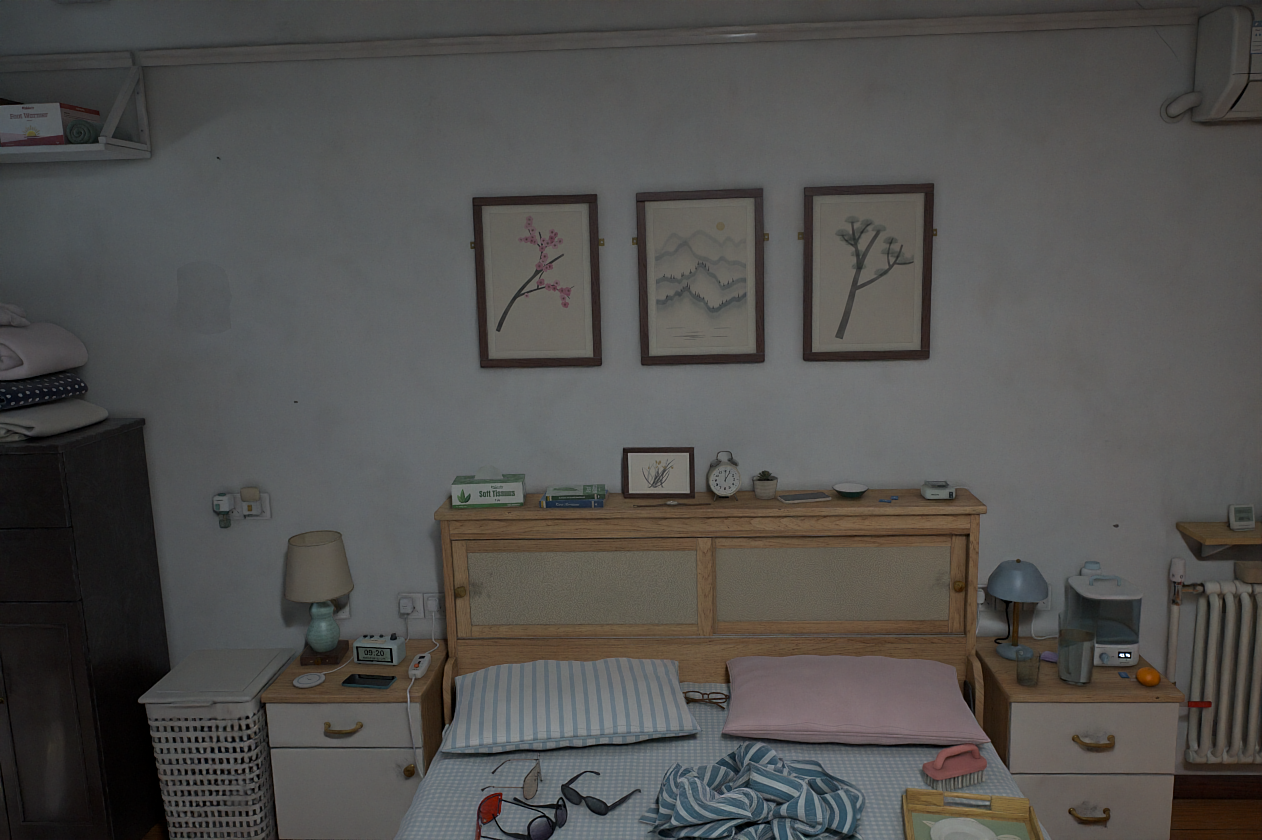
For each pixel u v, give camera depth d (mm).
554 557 2878
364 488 3079
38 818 2867
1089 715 2654
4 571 2737
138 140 2930
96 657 2818
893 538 2827
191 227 2966
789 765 2316
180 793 2840
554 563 2881
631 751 2456
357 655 2954
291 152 2911
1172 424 2905
